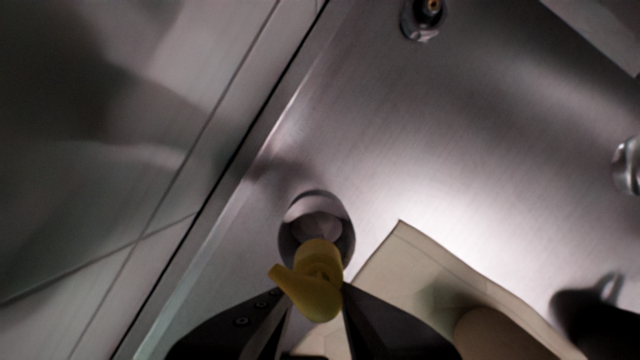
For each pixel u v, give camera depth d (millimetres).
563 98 255
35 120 54
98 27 55
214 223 193
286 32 151
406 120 250
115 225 104
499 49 246
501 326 239
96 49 57
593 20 367
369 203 259
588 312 287
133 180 98
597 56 251
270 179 251
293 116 222
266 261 261
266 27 125
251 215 255
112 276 129
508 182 263
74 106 60
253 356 67
